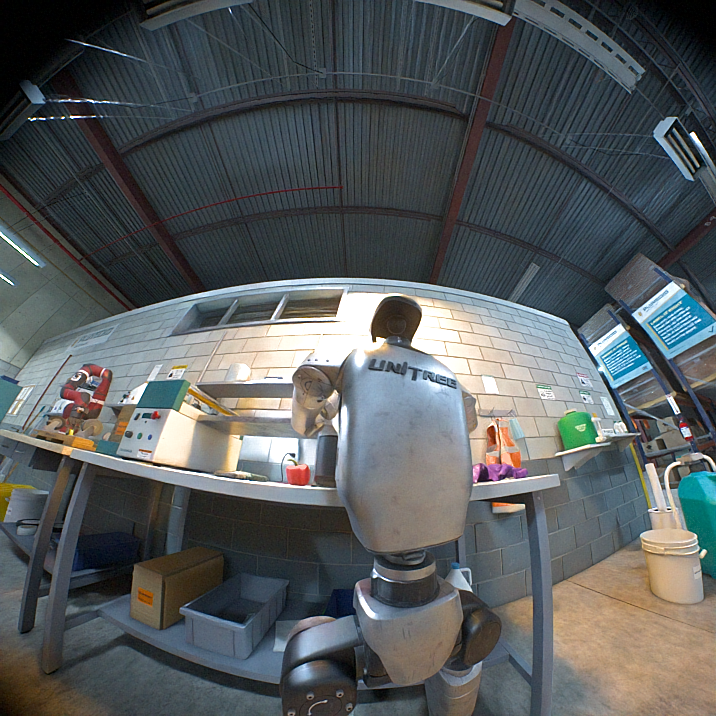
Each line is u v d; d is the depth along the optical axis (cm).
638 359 245.2
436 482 20.0
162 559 45.6
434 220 301.1
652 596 39.0
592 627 41.7
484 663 34.0
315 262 388.2
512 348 175.4
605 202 176.4
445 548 94.8
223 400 120.4
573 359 188.0
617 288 270.3
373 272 427.5
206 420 57.8
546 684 20.9
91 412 71.0
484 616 17.2
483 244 336.1
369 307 177.9
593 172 130.4
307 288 186.2
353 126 145.4
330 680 9.4
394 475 18.5
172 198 169.7
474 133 135.0
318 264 392.9
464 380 147.9
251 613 50.3
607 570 75.7
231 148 136.8
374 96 99.4
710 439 167.4
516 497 53.3
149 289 326.7
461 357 159.2
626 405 280.5
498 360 163.9
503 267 384.1
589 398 161.0
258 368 135.9
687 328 144.1
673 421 188.7
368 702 31.3
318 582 81.2
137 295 324.2
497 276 412.8
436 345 162.0
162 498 83.8
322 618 17.6
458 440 23.4
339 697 8.8
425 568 17.4
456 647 13.6
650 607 34.6
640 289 219.4
